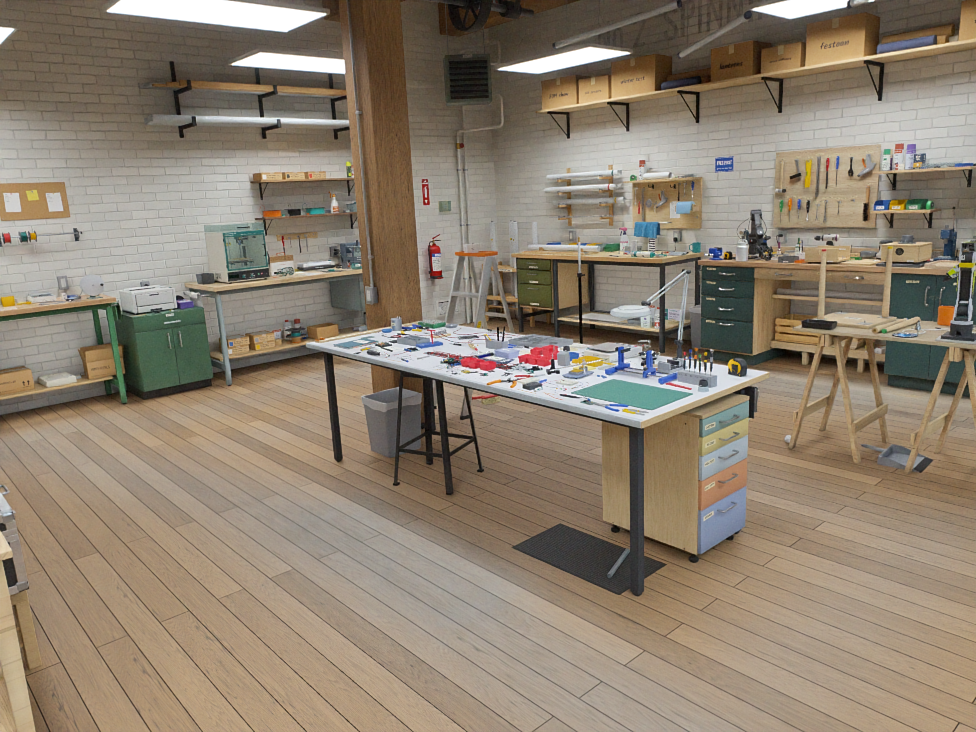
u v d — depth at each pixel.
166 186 6.651
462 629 2.717
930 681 2.310
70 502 4.116
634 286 7.931
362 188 4.760
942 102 5.499
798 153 6.330
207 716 2.322
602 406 2.797
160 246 6.686
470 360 3.554
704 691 2.318
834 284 6.342
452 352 3.916
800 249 6.283
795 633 2.589
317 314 7.838
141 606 2.991
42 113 5.944
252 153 7.136
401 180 4.735
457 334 4.417
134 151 6.435
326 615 2.856
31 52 5.840
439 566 3.189
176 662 2.608
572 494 3.870
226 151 6.967
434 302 8.864
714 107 6.862
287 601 2.971
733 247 6.982
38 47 5.866
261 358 7.482
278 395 6.195
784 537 3.286
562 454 4.463
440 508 3.781
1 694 2.244
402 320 4.888
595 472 4.153
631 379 3.177
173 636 2.768
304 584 3.097
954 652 2.443
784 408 5.132
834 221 6.211
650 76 6.942
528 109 8.596
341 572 3.181
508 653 2.561
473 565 3.182
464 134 8.750
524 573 3.093
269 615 2.876
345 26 4.567
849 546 3.177
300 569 3.226
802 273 5.825
